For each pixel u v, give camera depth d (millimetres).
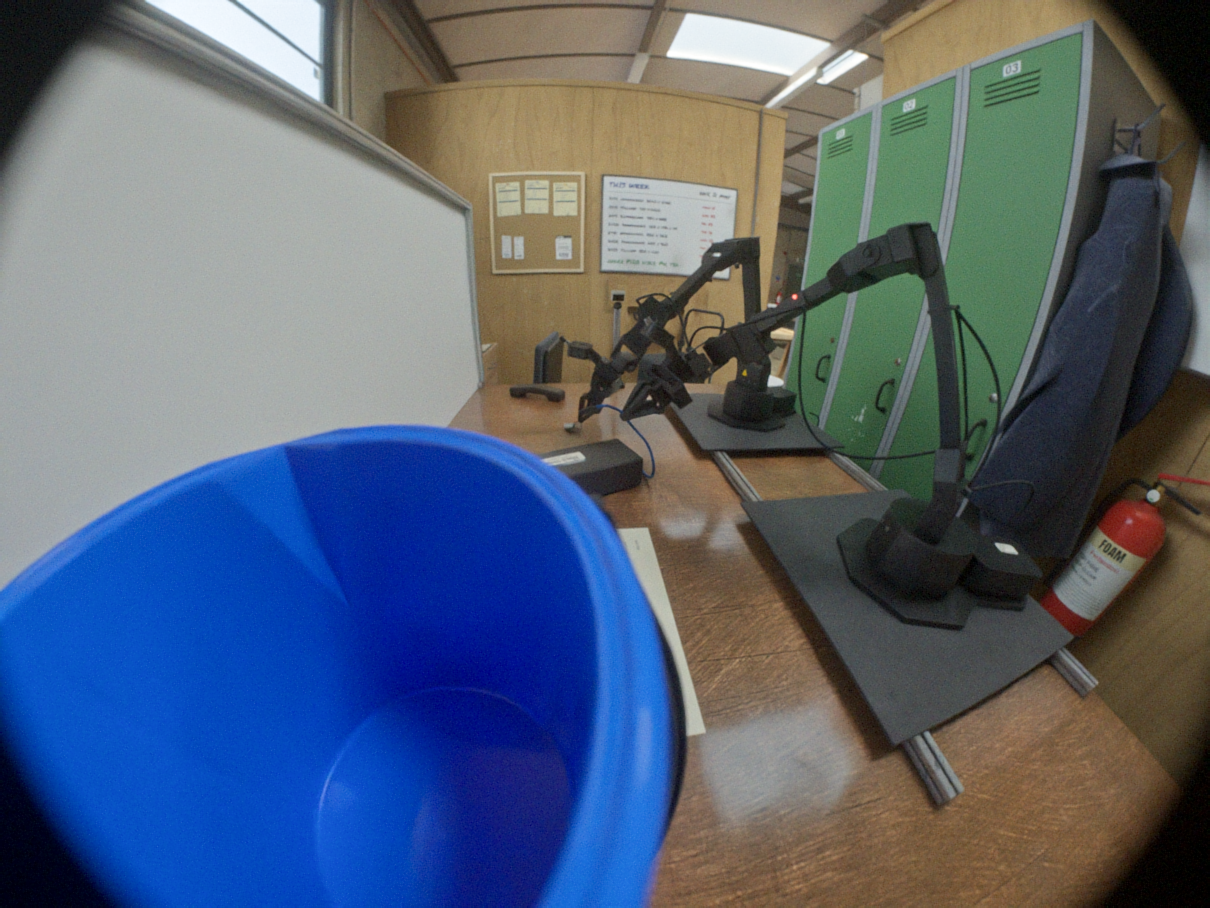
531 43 2024
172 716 96
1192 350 231
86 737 51
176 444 180
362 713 232
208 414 211
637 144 1765
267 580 165
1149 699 281
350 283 413
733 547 479
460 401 951
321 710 198
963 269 566
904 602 329
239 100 170
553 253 2039
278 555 169
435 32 1677
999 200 440
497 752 232
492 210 1862
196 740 103
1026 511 489
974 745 197
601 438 797
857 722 246
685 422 829
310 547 187
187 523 123
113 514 91
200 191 166
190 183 155
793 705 272
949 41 578
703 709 277
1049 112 278
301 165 273
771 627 356
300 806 150
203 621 128
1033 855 102
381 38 1211
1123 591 370
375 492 190
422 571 219
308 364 344
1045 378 422
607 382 735
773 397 875
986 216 479
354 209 393
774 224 2055
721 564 449
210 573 135
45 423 84
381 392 524
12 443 66
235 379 239
